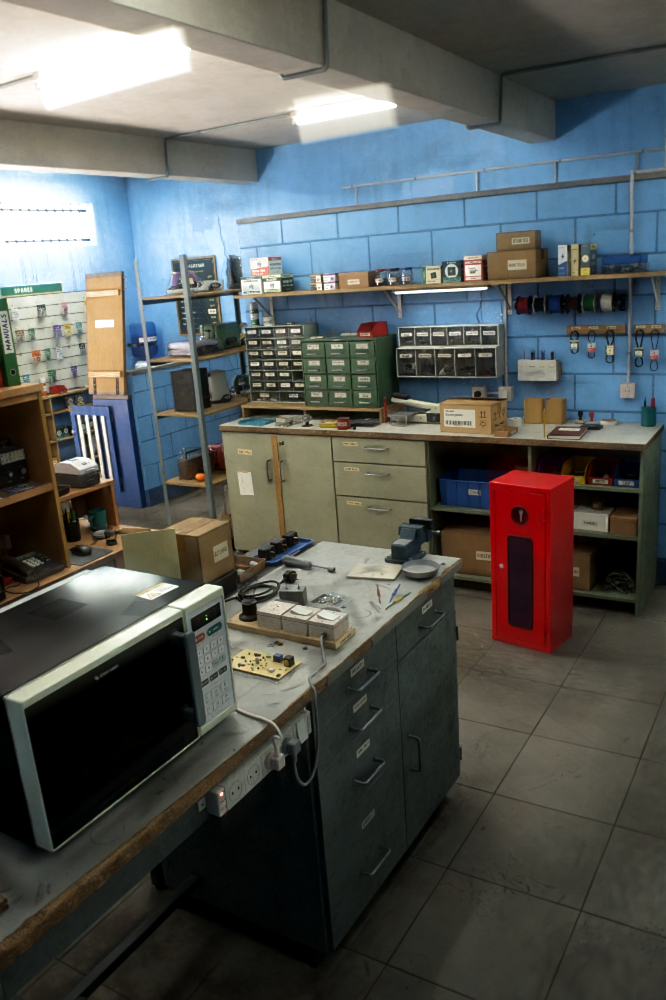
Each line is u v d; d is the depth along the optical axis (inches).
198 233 313.59
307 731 71.93
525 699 132.07
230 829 83.69
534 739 120.93
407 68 155.73
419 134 259.00
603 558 169.33
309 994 80.60
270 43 118.60
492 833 101.75
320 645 79.89
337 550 106.75
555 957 82.62
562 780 110.92
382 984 81.14
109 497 146.54
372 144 267.95
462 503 173.22
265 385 204.05
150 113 212.08
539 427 168.00
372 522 182.84
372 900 92.36
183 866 89.67
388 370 186.37
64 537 126.11
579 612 162.17
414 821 96.11
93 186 311.13
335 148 275.03
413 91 158.62
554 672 139.79
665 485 166.61
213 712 65.80
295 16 123.30
